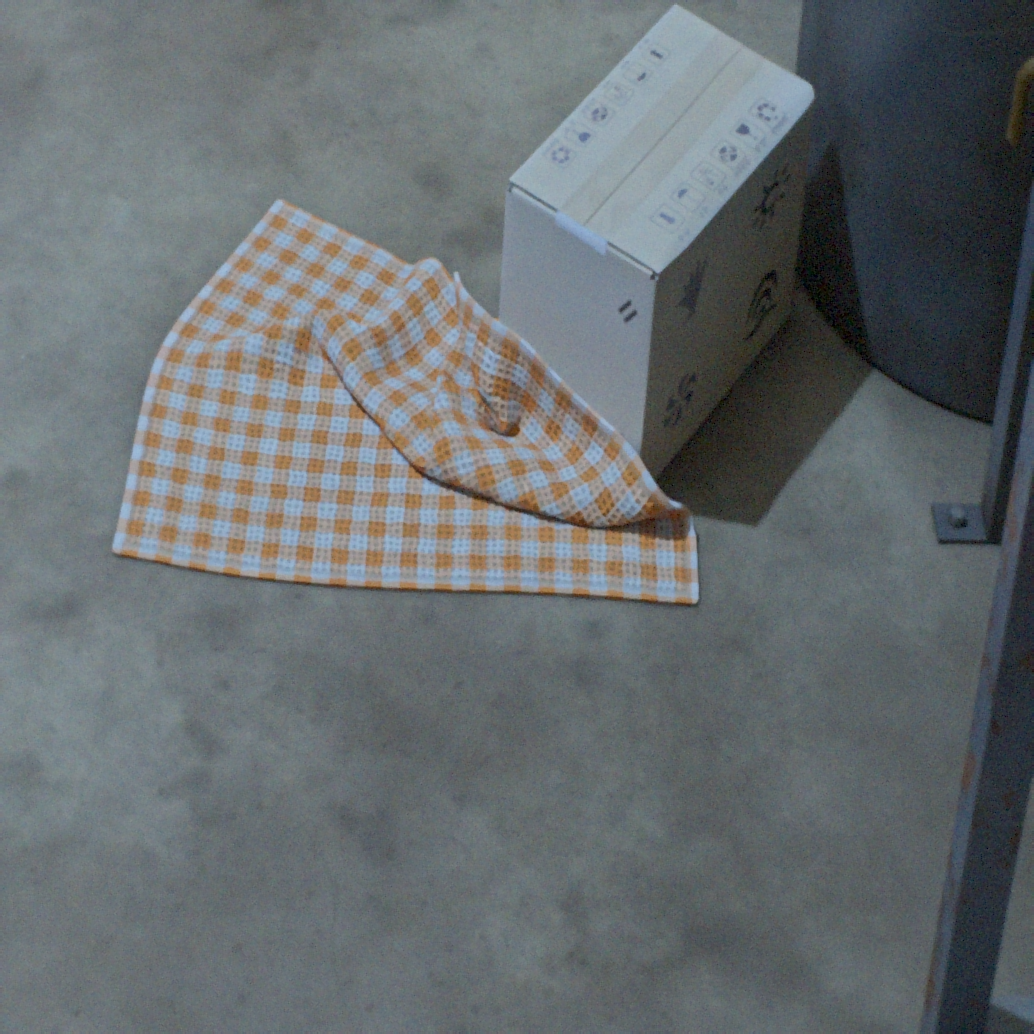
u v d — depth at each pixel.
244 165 2.867
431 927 2.334
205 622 2.510
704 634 2.540
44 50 2.951
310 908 2.337
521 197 2.564
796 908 2.369
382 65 2.973
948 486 2.668
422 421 2.648
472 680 2.491
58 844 2.358
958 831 1.936
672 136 2.617
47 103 2.903
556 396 2.630
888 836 2.420
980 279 2.645
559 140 2.604
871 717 2.496
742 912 2.363
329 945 2.316
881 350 2.737
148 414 2.649
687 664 2.518
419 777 2.424
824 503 2.645
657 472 2.647
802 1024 2.302
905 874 2.398
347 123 2.915
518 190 2.566
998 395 2.589
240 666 2.483
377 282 2.773
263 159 2.874
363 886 2.353
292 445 2.638
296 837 2.378
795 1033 2.296
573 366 2.608
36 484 2.593
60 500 2.583
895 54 2.597
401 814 2.400
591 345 2.584
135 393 2.669
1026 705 1.854
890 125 2.630
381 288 2.770
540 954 2.325
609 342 2.570
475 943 2.327
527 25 3.028
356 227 2.824
